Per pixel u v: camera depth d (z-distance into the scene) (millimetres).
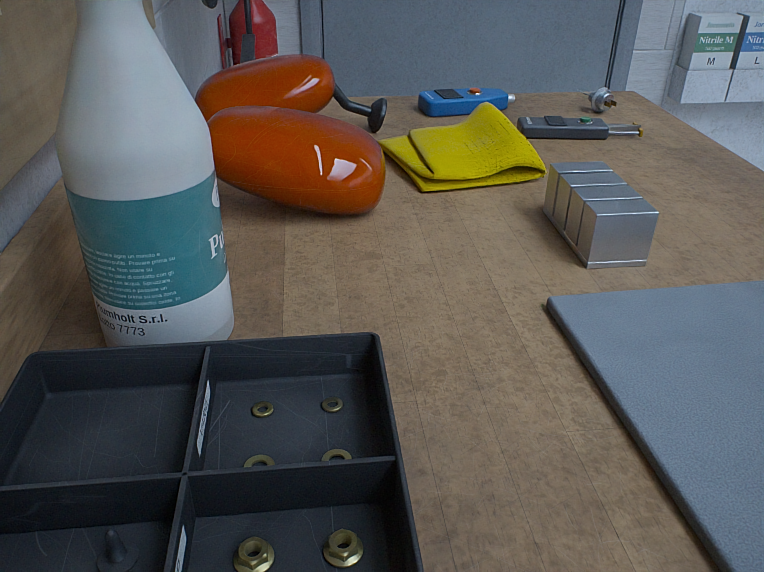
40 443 357
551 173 596
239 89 734
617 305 467
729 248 563
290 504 318
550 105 920
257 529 311
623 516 323
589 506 328
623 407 377
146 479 299
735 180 692
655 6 1866
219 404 385
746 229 594
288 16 1772
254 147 556
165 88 352
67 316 467
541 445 364
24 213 470
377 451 355
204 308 410
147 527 312
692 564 301
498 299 491
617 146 779
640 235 519
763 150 2138
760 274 525
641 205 520
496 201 641
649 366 408
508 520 321
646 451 352
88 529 310
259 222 598
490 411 387
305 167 557
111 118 340
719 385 393
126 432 365
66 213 492
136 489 302
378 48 1842
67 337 445
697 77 1902
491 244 565
